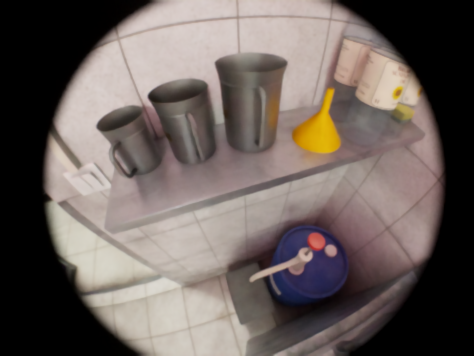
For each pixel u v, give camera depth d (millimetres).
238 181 294
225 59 288
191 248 847
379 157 606
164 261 861
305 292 783
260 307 950
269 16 277
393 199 588
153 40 251
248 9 260
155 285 1315
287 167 312
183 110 242
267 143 334
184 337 1089
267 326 1133
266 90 252
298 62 359
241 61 305
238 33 285
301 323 765
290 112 434
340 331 440
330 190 897
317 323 592
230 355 1020
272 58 291
